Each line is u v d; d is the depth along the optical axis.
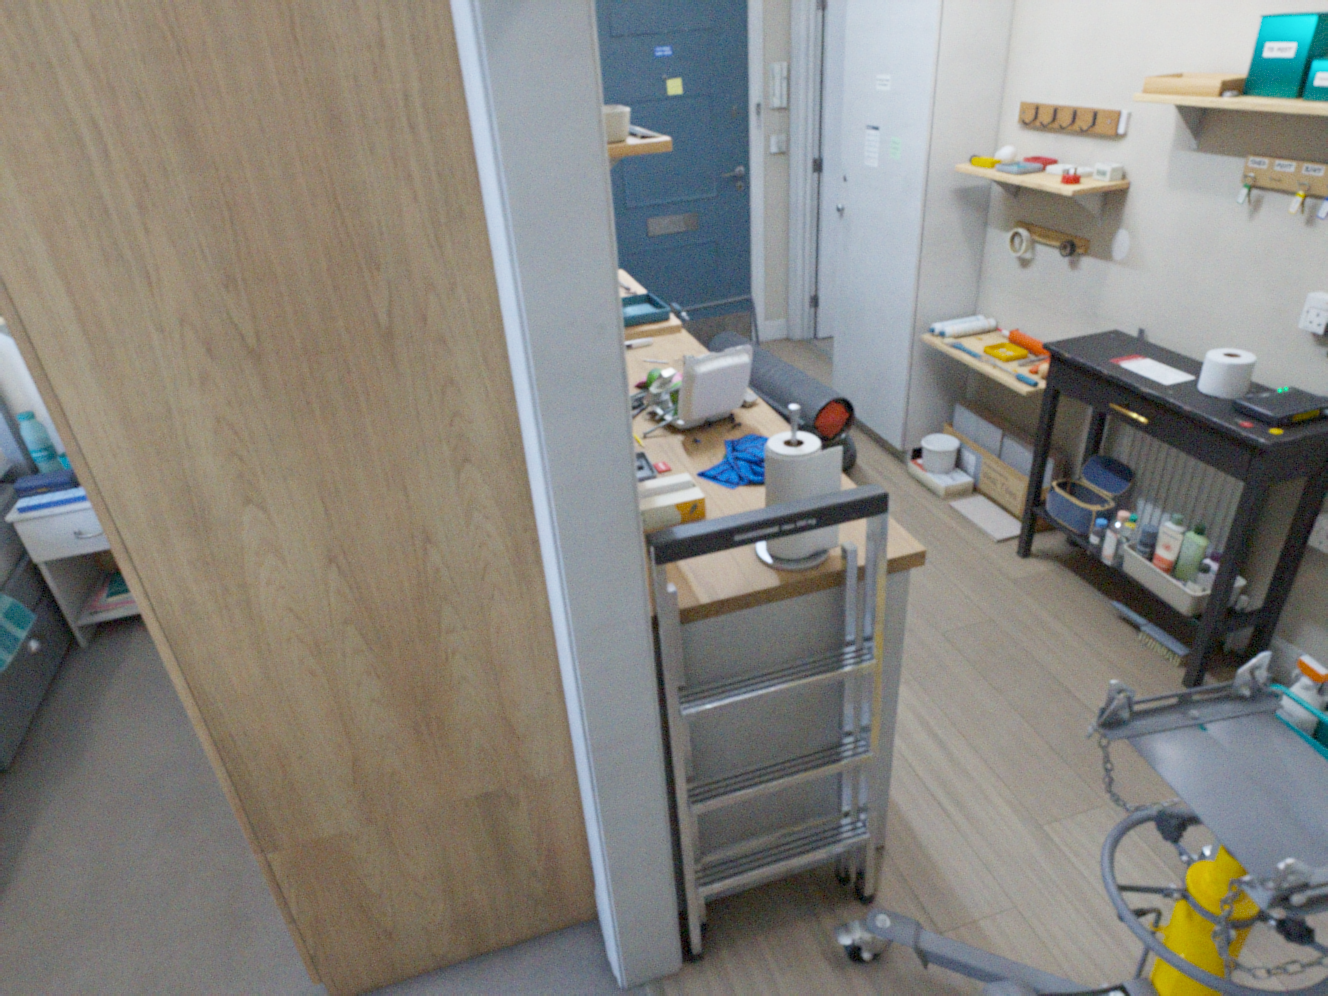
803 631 1.651
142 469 1.196
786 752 1.801
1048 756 2.263
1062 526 2.825
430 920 1.788
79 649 2.973
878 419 3.790
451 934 1.827
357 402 1.240
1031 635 2.688
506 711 1.588
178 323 1.123
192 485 1.226
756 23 4.375
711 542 1.392
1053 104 2.800
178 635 1.327
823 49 4.546
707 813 1.817
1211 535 2.492
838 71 4.476
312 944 1.720
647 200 4.642
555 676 1.584
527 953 1.884
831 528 1.626
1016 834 2.062
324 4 1.011
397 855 1.676
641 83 4.360
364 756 1.540
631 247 4.736
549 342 1.093
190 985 1.878
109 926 2.019
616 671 1.383
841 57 4.448
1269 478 2.098
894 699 1.823
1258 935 1.811
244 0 0.988
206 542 1.271
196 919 2.018
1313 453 2.110
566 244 1.042
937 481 3.449
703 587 1.585
